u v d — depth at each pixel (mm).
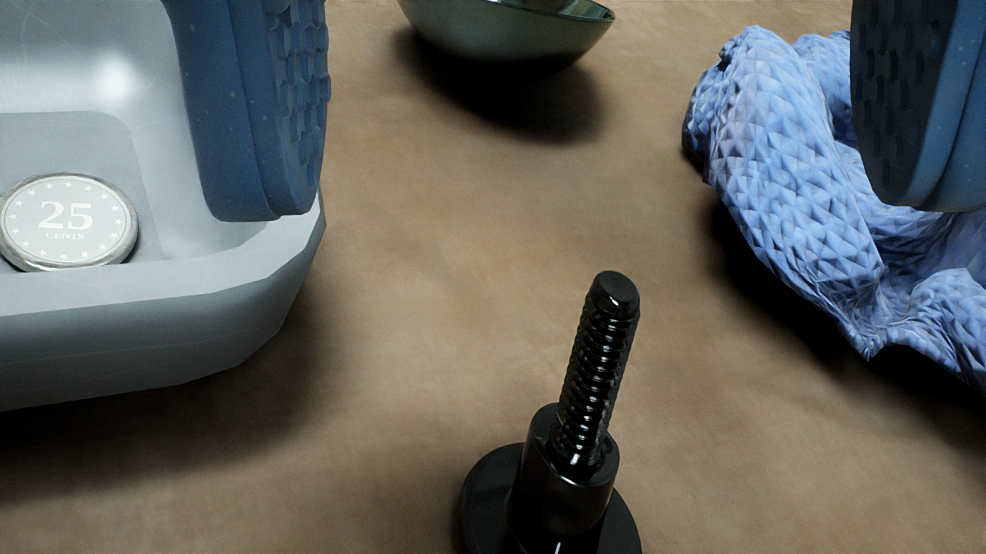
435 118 255
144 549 151
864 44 126
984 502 207
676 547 178
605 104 283
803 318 236
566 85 285
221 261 156
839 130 290
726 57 267
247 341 161
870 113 124
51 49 214
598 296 142
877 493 201
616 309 141
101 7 218
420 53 276
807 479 198
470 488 164
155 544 152
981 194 112
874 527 194
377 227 218
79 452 159
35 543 147
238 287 154
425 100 260
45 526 149
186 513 157
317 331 192
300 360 185
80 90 216
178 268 153
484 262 219
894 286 238
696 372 212
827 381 222
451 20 243
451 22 244
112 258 182
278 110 107
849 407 218
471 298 210
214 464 164
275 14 102
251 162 109
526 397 194
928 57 106
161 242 192
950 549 195
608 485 153
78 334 143
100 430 163
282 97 107
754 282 241
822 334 234
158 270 151
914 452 213
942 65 103
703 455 196
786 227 215
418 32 259
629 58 307
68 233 183
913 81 109
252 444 169
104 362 148
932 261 241
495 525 160
